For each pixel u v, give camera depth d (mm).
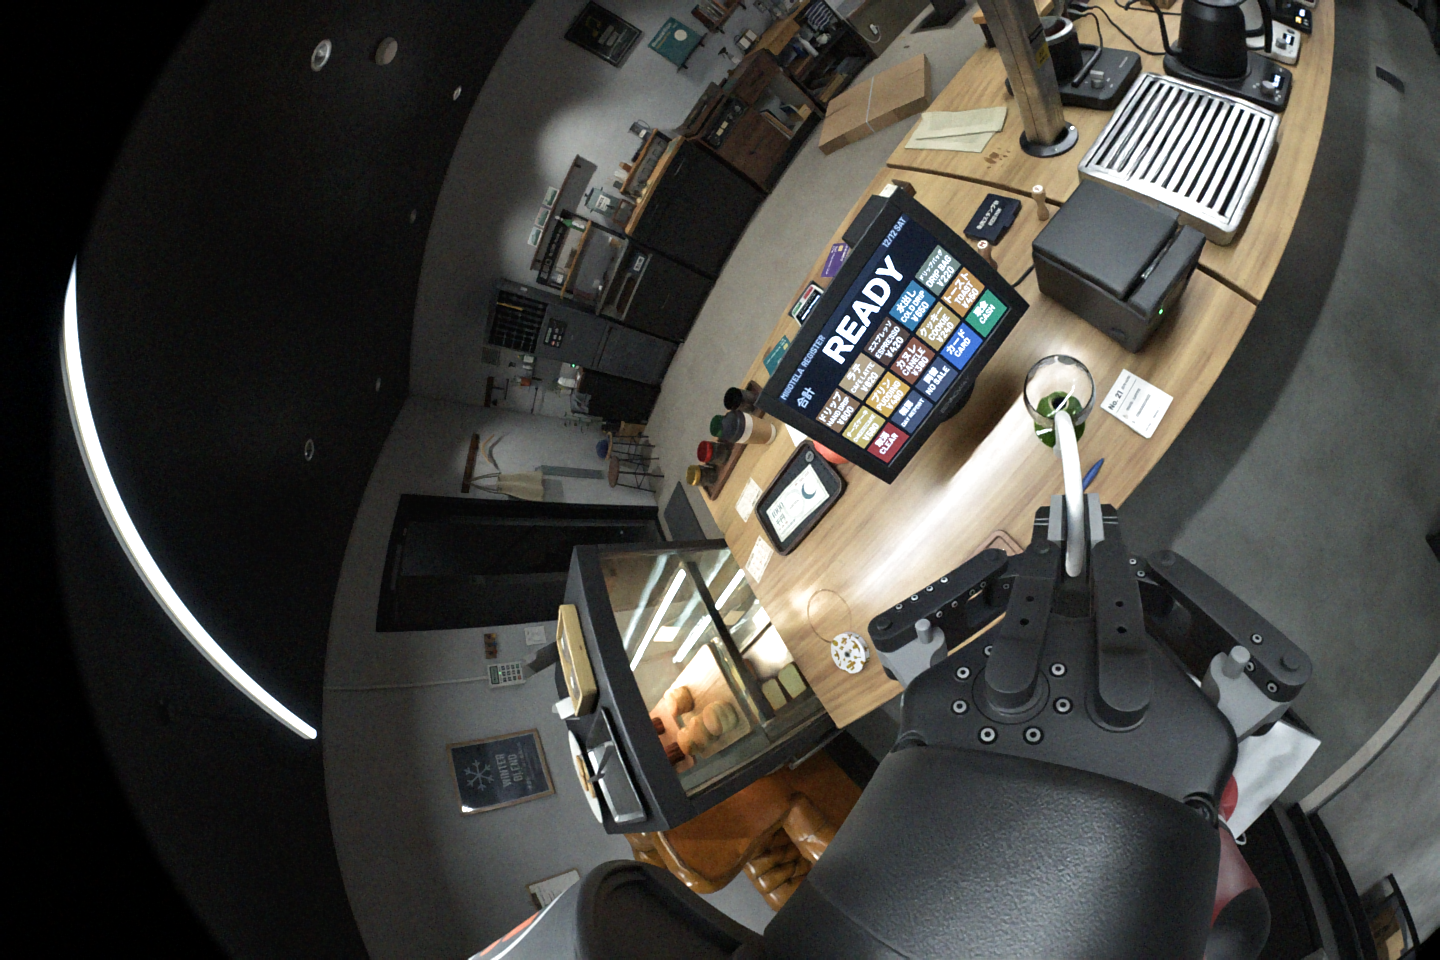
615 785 396
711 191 2179
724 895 933
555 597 3266
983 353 330
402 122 465
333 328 619
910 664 94
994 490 421
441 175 1093
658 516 2994
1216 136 186
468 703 987
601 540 3963
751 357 2274
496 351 2216
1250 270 203
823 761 1248
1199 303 255
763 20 1488
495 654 1253
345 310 675
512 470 2205
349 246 544
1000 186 432
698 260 2535
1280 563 529
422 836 409
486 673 1157
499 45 726
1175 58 173
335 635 637
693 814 304
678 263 2532
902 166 557
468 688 1037
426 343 1748
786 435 682
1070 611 984
